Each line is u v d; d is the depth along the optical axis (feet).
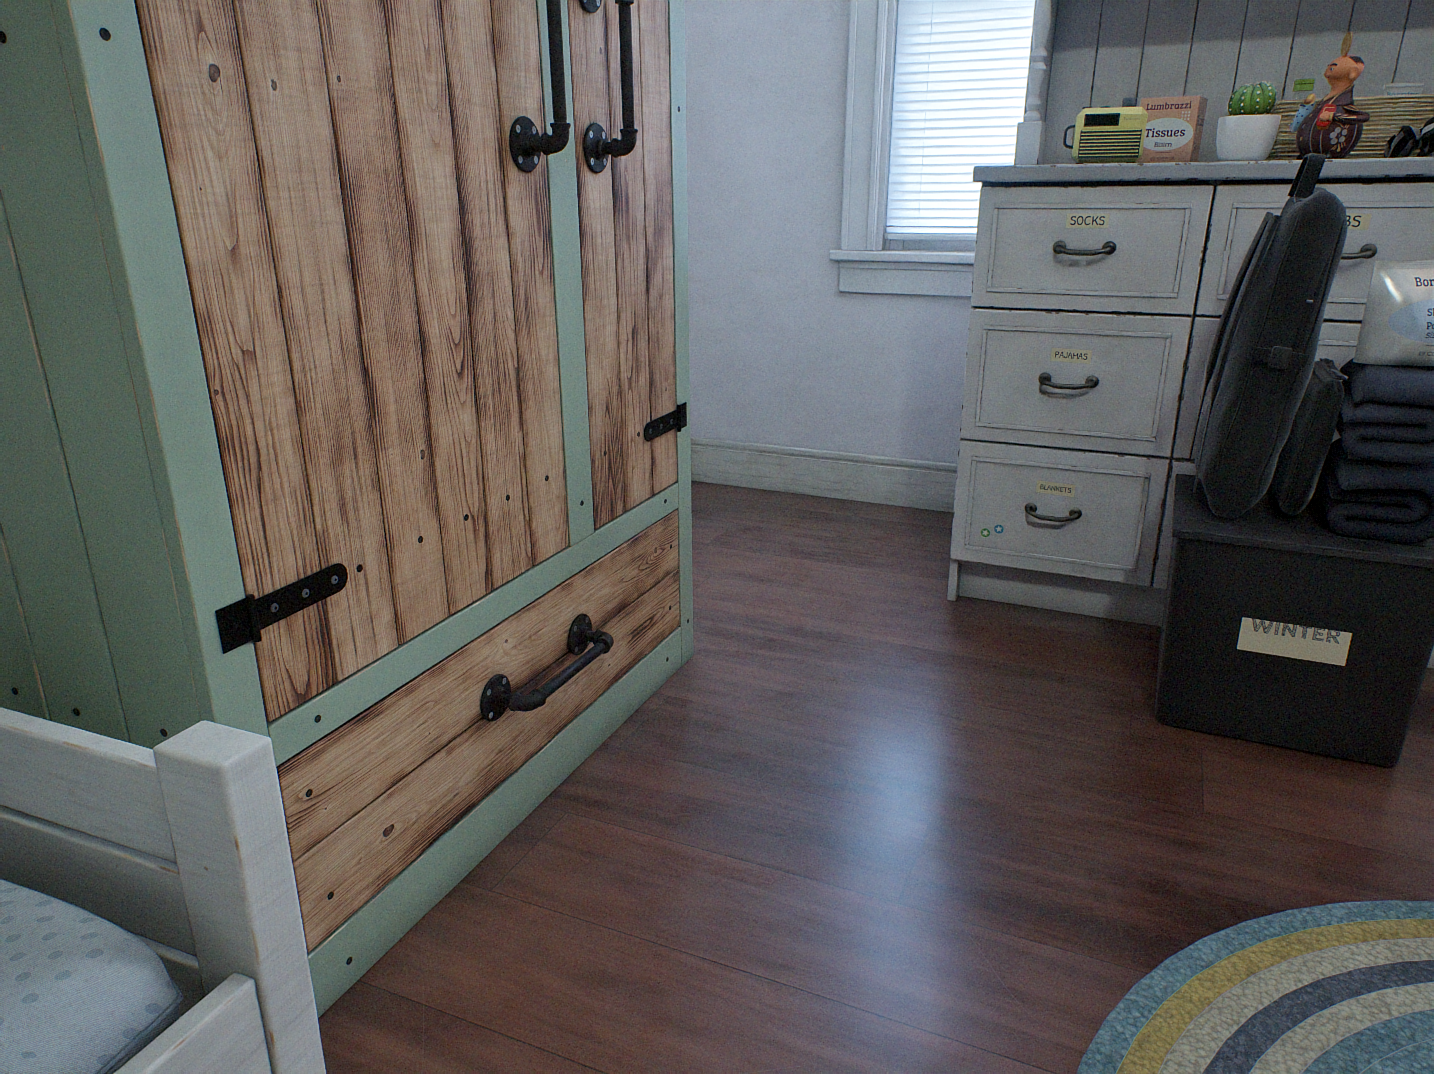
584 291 4.761
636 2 4.855
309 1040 2.743
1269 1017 3.749
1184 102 6.846
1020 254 6.420
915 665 6.421
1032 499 6.868
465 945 4.098
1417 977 3.946
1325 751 5.414
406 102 3.542
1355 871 4.544
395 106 3.506
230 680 3.168
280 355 3.179
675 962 4.003
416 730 4.042
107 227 2.662
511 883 4.452
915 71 8.421
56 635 3.328
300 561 3.365
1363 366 5.150
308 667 3.462
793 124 8.887
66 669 3.366
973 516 7.069
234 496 3.090
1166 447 6.430
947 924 4.205
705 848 4.675
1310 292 4.907
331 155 3.265
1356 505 5.118
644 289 5.297
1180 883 4.455
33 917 2.516
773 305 9.471
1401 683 5.154
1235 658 5.434
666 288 5.528
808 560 8.188
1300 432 5.281
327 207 3.276
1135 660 6.488
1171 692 5.634
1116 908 4.302
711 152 9.258
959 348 8.909
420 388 3.795
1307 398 5.351
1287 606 5.242
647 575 5.780
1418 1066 3.560
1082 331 6.405
